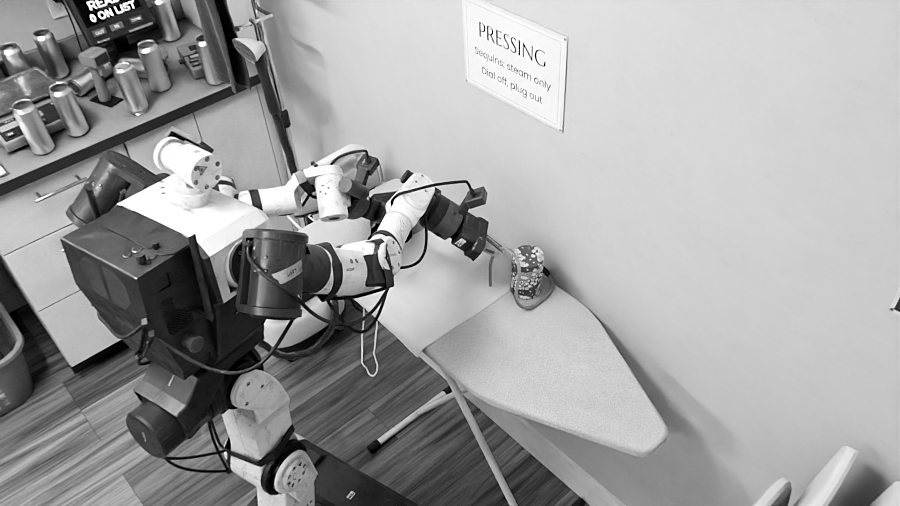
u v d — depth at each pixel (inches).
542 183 72.36
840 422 58.74
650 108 57.66
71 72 110.43
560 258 76.18
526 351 70.87
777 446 65.55
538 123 68.46
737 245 57.81
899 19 41.25
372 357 116.19
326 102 98.54
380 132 91.55
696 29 51.19
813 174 49.89
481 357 70.59
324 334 114.58
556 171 69.88
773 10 46.42
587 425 64.76
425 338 72.43
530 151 71.34
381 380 112.95
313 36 92.41
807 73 46.76
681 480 79.36
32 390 113.96
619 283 70.98
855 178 47.78
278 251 50.80
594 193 67.37
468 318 74.11
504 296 76.07
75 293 106.42
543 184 72.32
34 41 105.47
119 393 113.36
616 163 63.39
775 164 51.72
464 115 76.57
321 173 69.29
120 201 57.66
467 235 70.41
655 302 68.40
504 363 69.96
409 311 75.14
